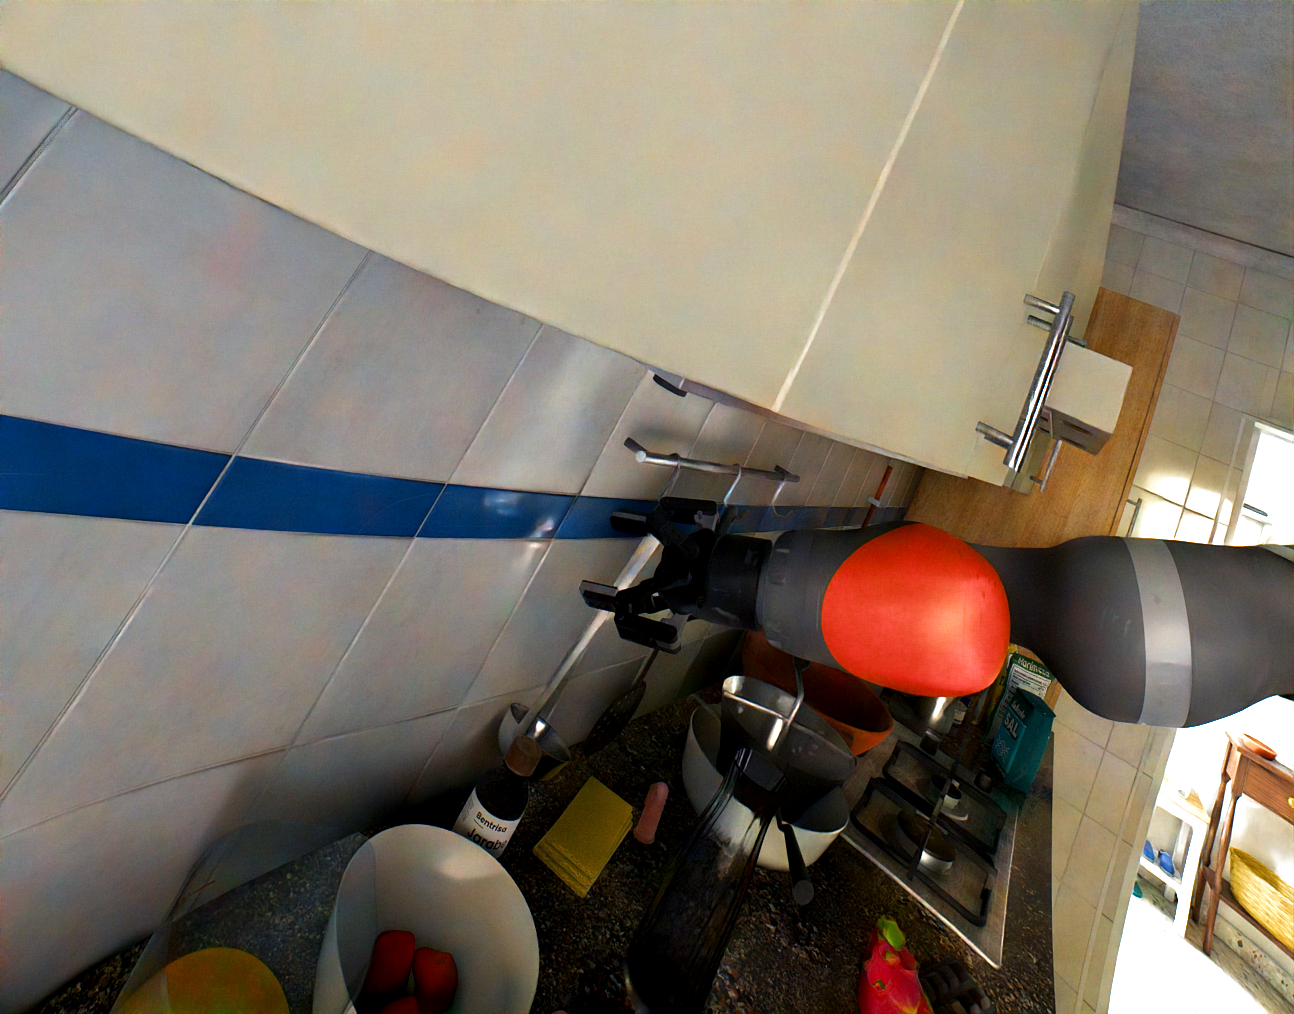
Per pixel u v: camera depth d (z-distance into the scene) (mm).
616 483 748
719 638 1106
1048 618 510
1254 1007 2313
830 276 229
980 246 421
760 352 198
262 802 442
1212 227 2673
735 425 962
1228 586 467
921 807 964
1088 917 1726
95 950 367
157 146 69
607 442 720
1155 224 2856
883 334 294
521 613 656
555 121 116
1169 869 2630
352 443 464
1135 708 437
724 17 149
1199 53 1861
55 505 315
